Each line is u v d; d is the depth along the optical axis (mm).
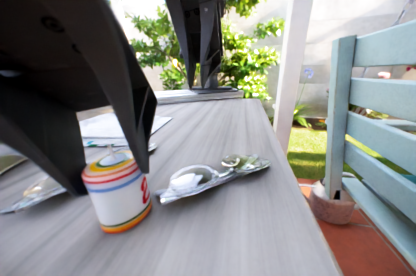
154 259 113
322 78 2649
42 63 102
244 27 2519
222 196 166
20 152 96
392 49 328
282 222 138
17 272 110
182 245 121
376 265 750
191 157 240
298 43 814
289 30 799
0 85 94
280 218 142
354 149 480
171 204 157
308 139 1965
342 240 841
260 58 1672
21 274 109
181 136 314
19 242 129
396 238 409
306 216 144
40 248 124
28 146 97
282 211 149
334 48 446
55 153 109
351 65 438
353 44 421
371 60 378
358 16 2316
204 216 144
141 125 144
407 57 302
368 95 398
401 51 312
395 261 770
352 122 470
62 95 127
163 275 105
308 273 106
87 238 128
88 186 115
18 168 220
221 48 271
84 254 118
